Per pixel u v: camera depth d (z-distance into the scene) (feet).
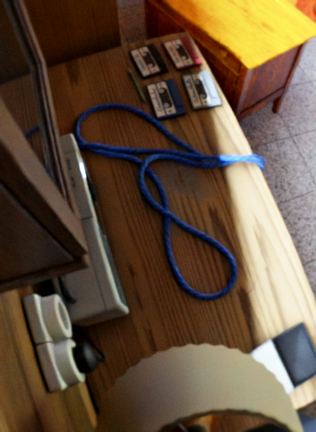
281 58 4.234
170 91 2.639
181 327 2.101
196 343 2.066
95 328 2.100
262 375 1.134
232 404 0.785
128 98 2.661
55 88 2.712
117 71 2.758
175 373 1.070
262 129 5.745
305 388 1.942
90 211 1.857
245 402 0.801
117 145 2.521
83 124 2.586
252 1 4.052
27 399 1.115
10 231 0.782
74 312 1.681
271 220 2.326
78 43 2.812
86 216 1.849
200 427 1.257
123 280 2.202
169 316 2.125
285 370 1.947
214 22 3.881
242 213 2.344
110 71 2.759
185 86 2.665
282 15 3.968
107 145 2.474
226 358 1.179
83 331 2.093
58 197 0.872
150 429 0.758
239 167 2.457
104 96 2.671
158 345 2.065
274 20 3.924
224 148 2.508
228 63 4.137
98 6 2.509
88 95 2.678
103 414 1.146
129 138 2.539
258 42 3.770
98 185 2.418
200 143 2.522
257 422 1.880
